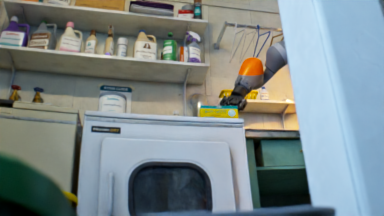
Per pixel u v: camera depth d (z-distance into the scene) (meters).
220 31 2.929
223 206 1.451
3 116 1.331
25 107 1.389
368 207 0.318
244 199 1.530
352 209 0.326
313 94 0.423
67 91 2.226
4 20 2.307
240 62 2.709
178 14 2.693
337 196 0.352
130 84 2.417
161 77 2.462
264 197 2.298
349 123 0.364
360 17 0.457
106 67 2.283
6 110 1.349
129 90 2.391
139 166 1.424
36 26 2.381
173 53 2.429
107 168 1.372
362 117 0.373
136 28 2.564
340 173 0.352
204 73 2.492
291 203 2.333
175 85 2.536
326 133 0.386
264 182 1.980
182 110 2.450
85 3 2.382
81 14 2.362
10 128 1.319
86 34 2.501
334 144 0.369
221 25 2.965
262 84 2.171
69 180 1.305
